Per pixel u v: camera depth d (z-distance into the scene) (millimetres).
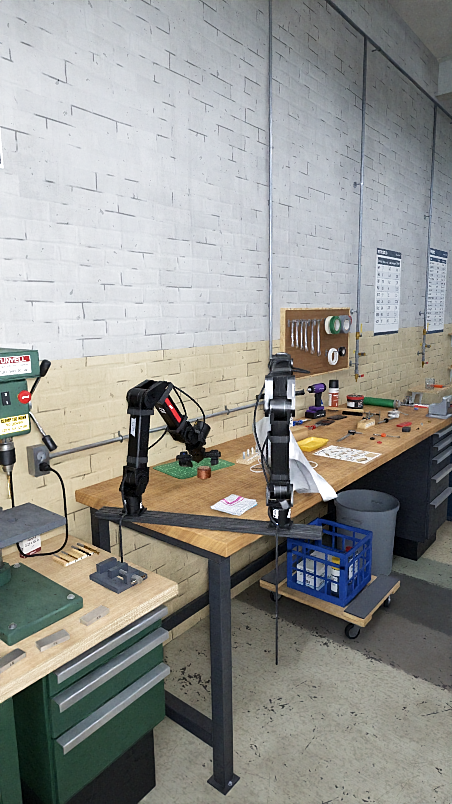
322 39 2988
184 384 2358
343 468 2156
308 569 2665
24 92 1649
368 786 1692
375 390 4077
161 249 2170
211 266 2425
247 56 2483
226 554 1481
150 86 2042
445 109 4717
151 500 1823
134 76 1977
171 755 1822
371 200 3695
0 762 1206
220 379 2557
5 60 1593
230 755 1695
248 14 2460
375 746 1846
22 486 1775
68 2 1737
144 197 2072
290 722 1960
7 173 1631
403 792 1669
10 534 1299
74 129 1800
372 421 2920
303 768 1762
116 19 1890
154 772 1694
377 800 1643
